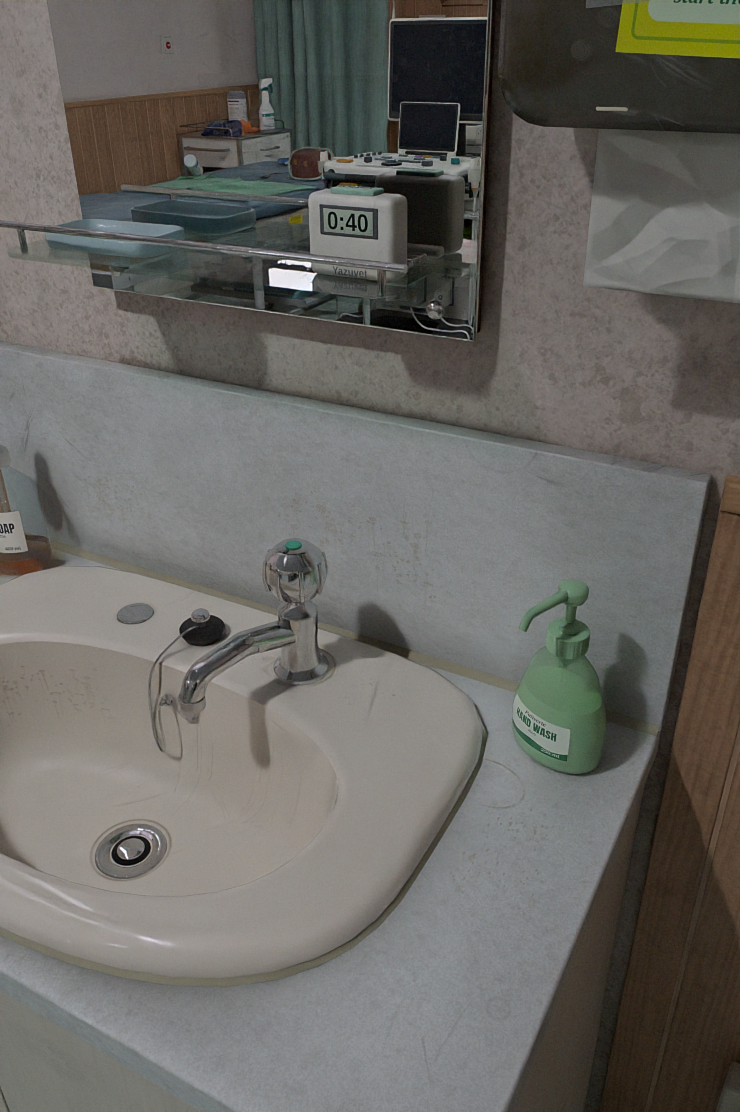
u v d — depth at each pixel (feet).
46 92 2.737
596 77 1.632
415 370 2.557
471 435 2.501
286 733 2.645
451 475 2.570
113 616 3.072
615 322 2.229
